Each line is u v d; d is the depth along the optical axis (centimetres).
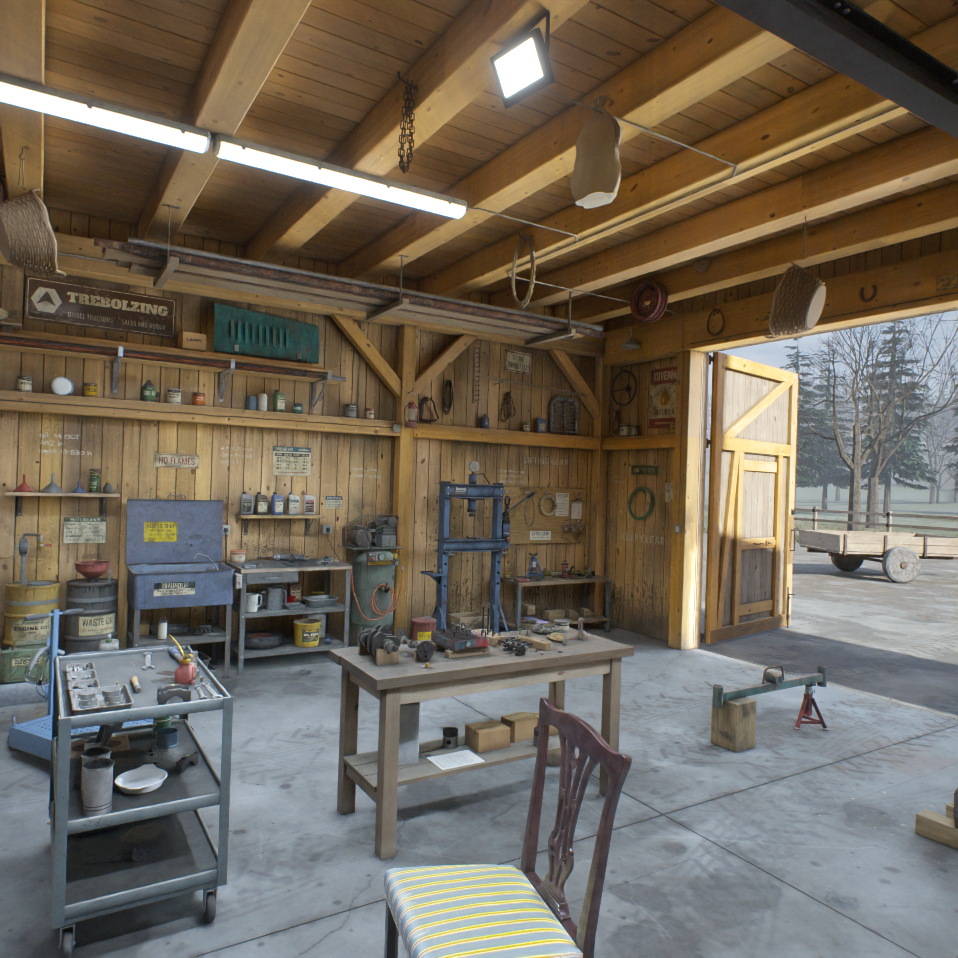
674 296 676.0
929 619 962.0
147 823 296.8
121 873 259.4
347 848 318.4
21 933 253.1
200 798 257.5
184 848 278.1
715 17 303.2
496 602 734.5
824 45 267.7
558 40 331.1
